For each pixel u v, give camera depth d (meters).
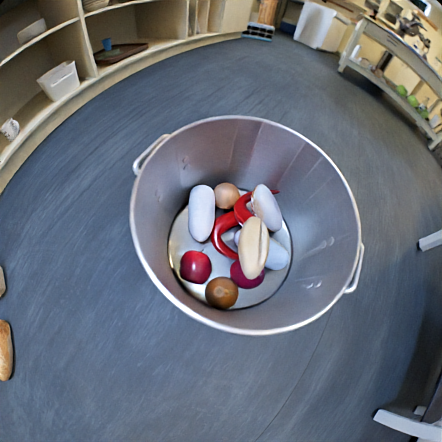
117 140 0.583
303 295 0.294
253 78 0.872
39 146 0.553
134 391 0.310
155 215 0.334
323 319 0.427
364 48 1.619
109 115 0.639
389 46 0.682
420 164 0.911
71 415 0.223
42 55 0.412
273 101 0.779
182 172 0.377
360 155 0.720
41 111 0.496
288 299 0.330
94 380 0.300
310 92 0.910
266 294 0.439
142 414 0.284
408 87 1.578
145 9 0.658
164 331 0.384
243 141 0.366
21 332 0.290
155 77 0.793
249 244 0.355
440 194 0.842
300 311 0.233
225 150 0.388
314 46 1.801
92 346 0.338
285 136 0.326
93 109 0.657
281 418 0.308
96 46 0.715
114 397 0.291
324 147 0.687
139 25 0.813
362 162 0.700
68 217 0.456
